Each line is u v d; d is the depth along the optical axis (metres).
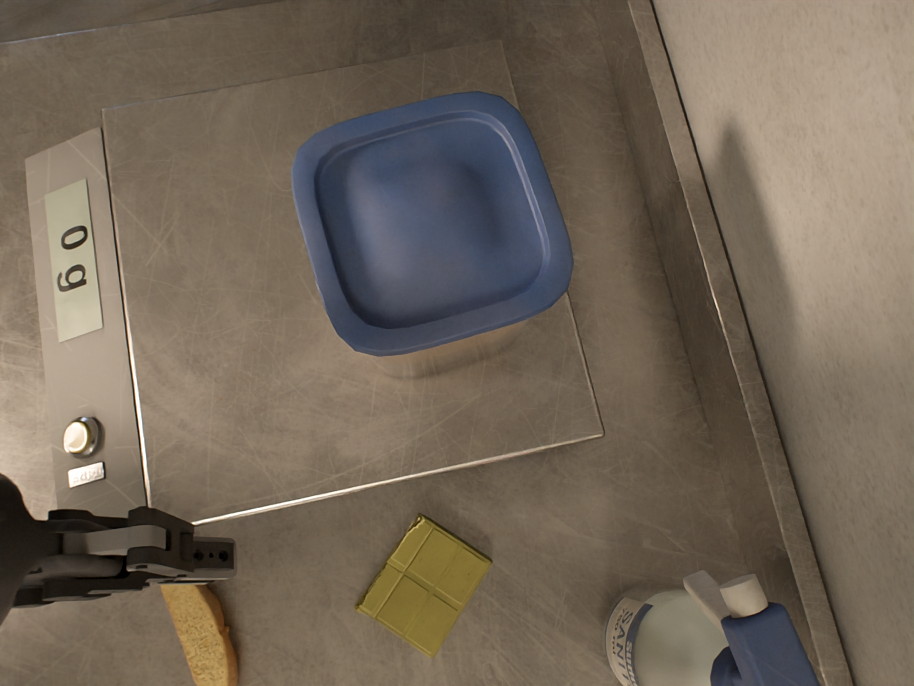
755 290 0.520
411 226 0.426
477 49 0.603
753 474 0.530
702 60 0.534
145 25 0.674
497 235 0.428
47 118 0.650
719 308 0.539
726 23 0.491
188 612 0.535
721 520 0.582
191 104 0.585
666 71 0.584
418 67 0.598
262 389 0.534
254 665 0.550
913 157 0.344
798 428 0.496
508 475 0.587
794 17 0.415
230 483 0.518
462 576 0.552
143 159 0.573
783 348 0.496
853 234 0.399
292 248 0.559
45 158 0.607
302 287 0.552
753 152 0.487
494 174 0.437
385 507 0.579
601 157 0.653
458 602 0.548
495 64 0.600
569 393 0.538
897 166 0.356
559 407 0.535
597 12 0.674
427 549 0.556
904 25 0.335
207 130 0.580
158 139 0.578
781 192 0.463
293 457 0.523
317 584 0.564
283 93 0.589
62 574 0.338
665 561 0.574
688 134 0.571
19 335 0.604
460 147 0.440
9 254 0.620
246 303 0.548
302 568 0.567
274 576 0.565
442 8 0.685
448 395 0.536
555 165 0.651
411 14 0.683
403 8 0.684
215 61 0.667
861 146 0.379
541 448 0.529
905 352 0.375
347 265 0.421
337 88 0.592
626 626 0.490
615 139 0.658
